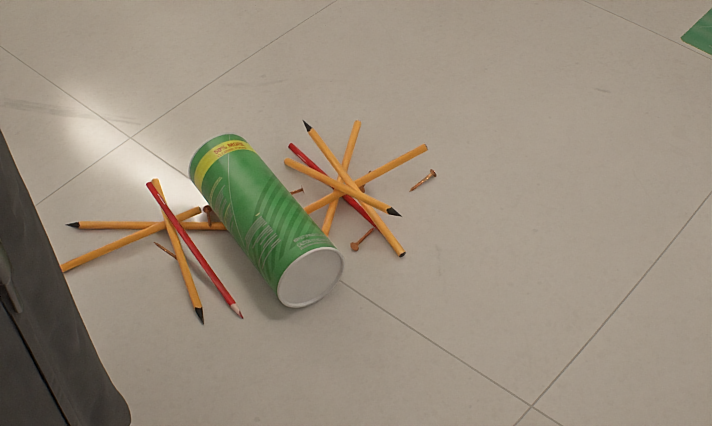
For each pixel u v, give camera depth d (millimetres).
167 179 984
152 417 784
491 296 860
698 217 913
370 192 957
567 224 916
